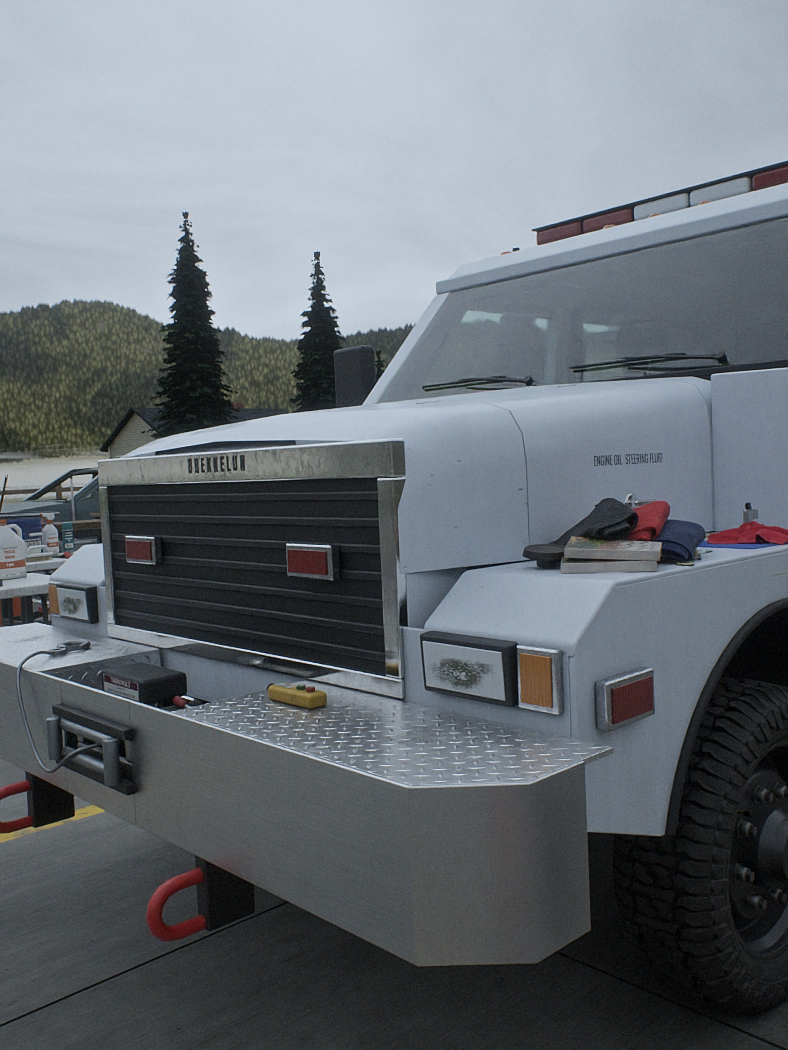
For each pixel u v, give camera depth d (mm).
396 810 1373
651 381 2516
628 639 1662
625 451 2243
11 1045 2081
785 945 2133
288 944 2461
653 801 1721
